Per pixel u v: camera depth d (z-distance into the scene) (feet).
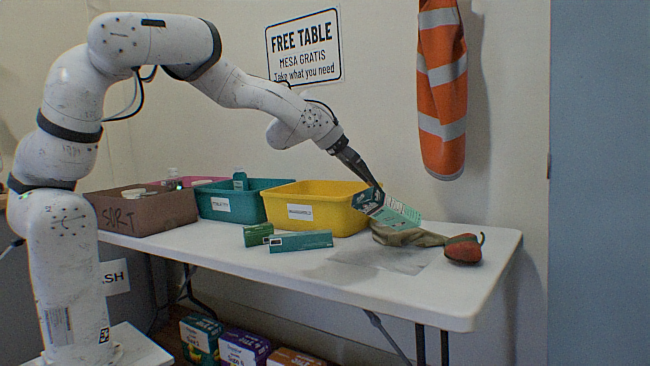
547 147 3.699
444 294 2.560
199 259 3.808
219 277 7.178
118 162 8.070
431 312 2.403
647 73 2.192
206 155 6.815
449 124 3.670
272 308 6.438
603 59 2.298
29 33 6.756
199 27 2.103
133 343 2.349
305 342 6.038
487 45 3.863
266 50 5.576
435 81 3.628
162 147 7.594
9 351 5.177
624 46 2.232
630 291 2.405
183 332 5.943
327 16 4.883
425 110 3.993
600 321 2.526
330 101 5.083
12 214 2.007
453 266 3.020
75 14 7.343
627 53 2.229
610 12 2.244
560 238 2.584
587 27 2.317
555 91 2.466
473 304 2.398
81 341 1.998
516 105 3.798
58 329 1.949
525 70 3.703
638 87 2.225
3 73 6.472
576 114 2.420
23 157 2.027
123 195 5.547
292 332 6.177
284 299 6.229
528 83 3.706
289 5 5.222
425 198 4.518
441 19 3.603
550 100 2.495
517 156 3.867
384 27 4.474
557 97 2.465
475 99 4.013
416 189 4.567
